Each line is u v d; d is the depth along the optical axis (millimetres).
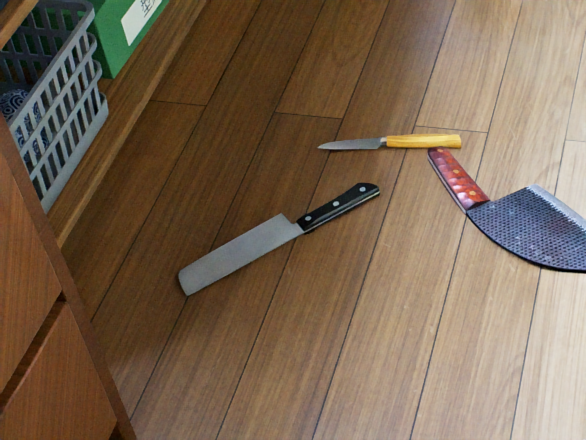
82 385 1115
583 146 1538
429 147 1567
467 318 1345
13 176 967
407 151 1566
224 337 1361
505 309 1349
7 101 1500
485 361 1298
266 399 1290
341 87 1681
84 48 1521
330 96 1668
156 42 1687
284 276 1421
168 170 1585
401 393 1278
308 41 1770
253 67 1736
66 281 1072
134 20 1665
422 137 1563
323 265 1428
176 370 1333
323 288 1401
